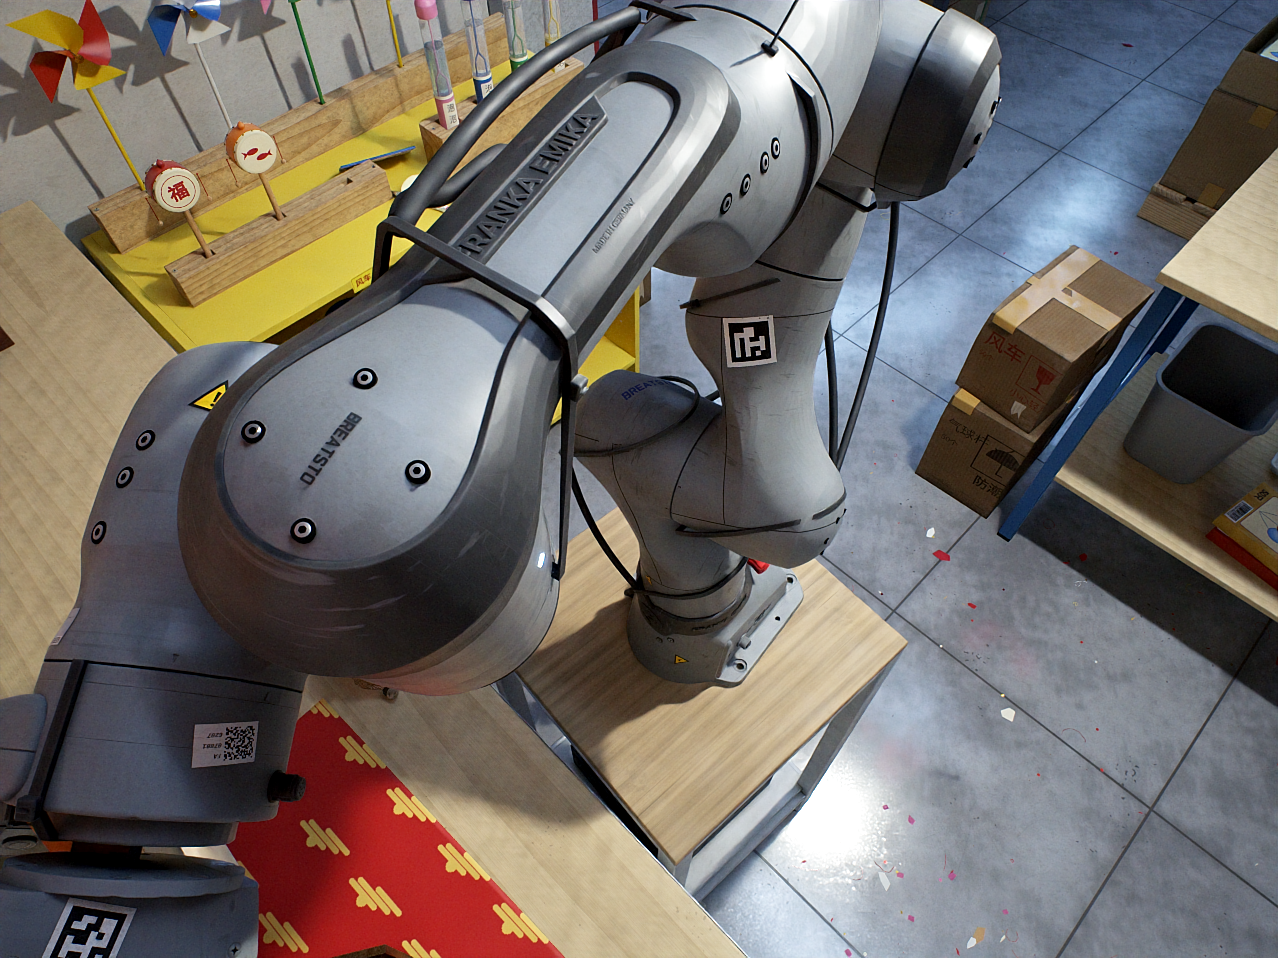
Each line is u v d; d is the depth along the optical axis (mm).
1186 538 1679
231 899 298
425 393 224
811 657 996
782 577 986
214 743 282
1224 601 1881
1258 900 1541
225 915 296
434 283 248
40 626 927
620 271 263
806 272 605
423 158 1569
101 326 1188
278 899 771
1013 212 2646
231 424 219
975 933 1514
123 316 1199
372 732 858
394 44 1656
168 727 275
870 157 490
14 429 1084
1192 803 1638
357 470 210
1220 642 1826
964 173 2759
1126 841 1600
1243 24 3273
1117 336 1734
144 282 1384
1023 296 1690
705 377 2268
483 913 763
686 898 769
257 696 297
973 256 2532
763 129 337
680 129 289
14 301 1218
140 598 287
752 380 642
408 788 826
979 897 1547
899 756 1693
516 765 838
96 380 1130
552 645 1007
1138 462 1785
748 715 957
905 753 1697
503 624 269
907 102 461
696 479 689
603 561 1071
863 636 1011
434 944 749
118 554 292
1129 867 1574
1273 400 1679
